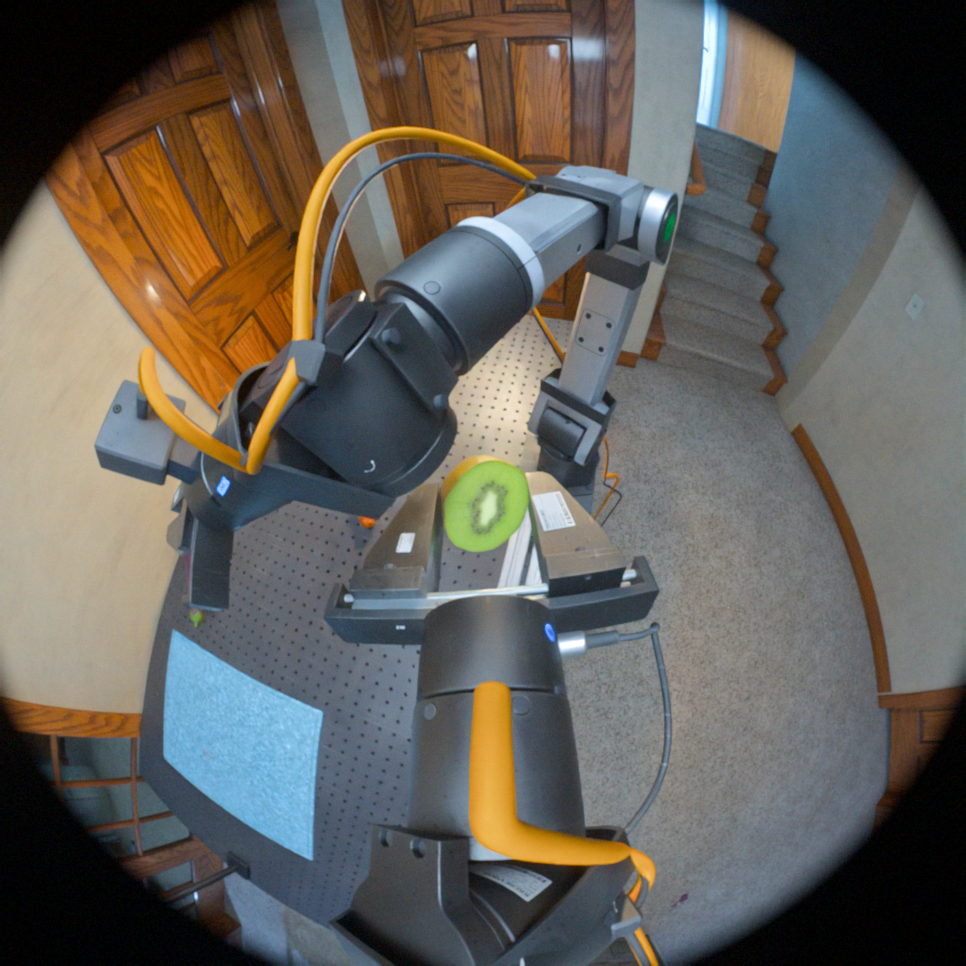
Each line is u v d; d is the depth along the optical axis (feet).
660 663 0.364
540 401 1.333
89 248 0.653
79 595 1.044
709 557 3.687
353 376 0.312
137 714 1.296
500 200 3.594
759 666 2.834
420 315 0.362
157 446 0.334
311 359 0.258
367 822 1.010
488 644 0.323
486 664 0.304
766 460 4.230
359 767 1.188
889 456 2.195
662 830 1.971
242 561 1.799
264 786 1.058
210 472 0.404
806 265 3.130
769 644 2.938
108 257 0.848
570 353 1.116
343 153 0.243
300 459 0.436
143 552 1.758
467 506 0.599
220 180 1.618
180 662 1.429
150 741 1.061
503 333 0.446
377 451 0.374
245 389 0.411
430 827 0.172
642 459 4.482
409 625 0.426
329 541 1.824
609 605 0.409
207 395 2.264
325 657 1.498
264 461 0.339
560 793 0.198
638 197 0.489
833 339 2.863
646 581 0.410
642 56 1.036
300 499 0.407
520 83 1.898
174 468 0.378
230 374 2.805
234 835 0.803
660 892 1.311
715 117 4.792
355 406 0.329
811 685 2.421
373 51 1.332
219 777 1.033
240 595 1.686
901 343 1.526
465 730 0.246
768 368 4.437
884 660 1.857
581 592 0.446
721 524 3.870
